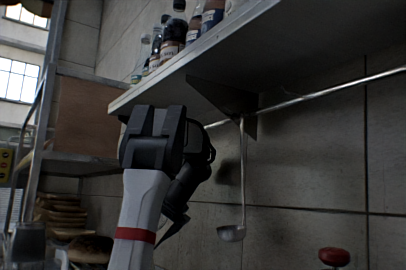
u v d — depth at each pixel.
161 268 1.051
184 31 0.855
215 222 0.872
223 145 0.895
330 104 0.618
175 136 0.556
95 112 1.435
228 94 0.743
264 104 0.776
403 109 0.502
